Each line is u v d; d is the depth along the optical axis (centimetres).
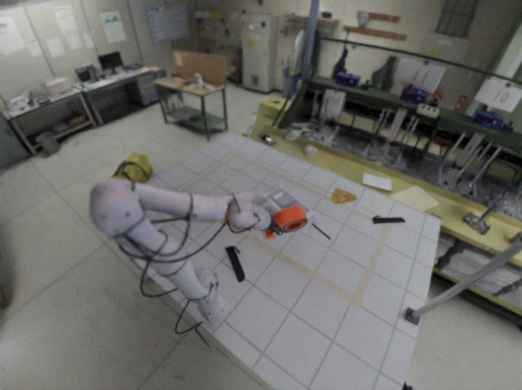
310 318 92.9
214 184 153.1
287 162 172.3
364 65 389.3
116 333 162.7
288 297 99.4
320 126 231.8
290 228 97.6
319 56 425.1
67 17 324.1
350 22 360.5
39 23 297.5
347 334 88.2
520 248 50.5
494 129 164.5
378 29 343.6
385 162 187.2
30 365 140.0
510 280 138.3
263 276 106.6
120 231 42.0
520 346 150.4
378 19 333.5
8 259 201.7
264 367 79.9
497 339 156.4
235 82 576.7
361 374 77.8
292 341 86.5
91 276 195.3
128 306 178.2
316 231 126.1
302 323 91.5
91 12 348.9
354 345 85.1
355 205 140.9
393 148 205.0
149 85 441.4
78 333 160.2
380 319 92.2
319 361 81.3
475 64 291.6
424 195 168.1
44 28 306.2
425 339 161.3
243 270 108.6
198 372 147.4
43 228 231.9
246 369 149.7
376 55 368.6
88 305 176.5
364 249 117.7
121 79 390.1
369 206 140.4
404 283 103.8
